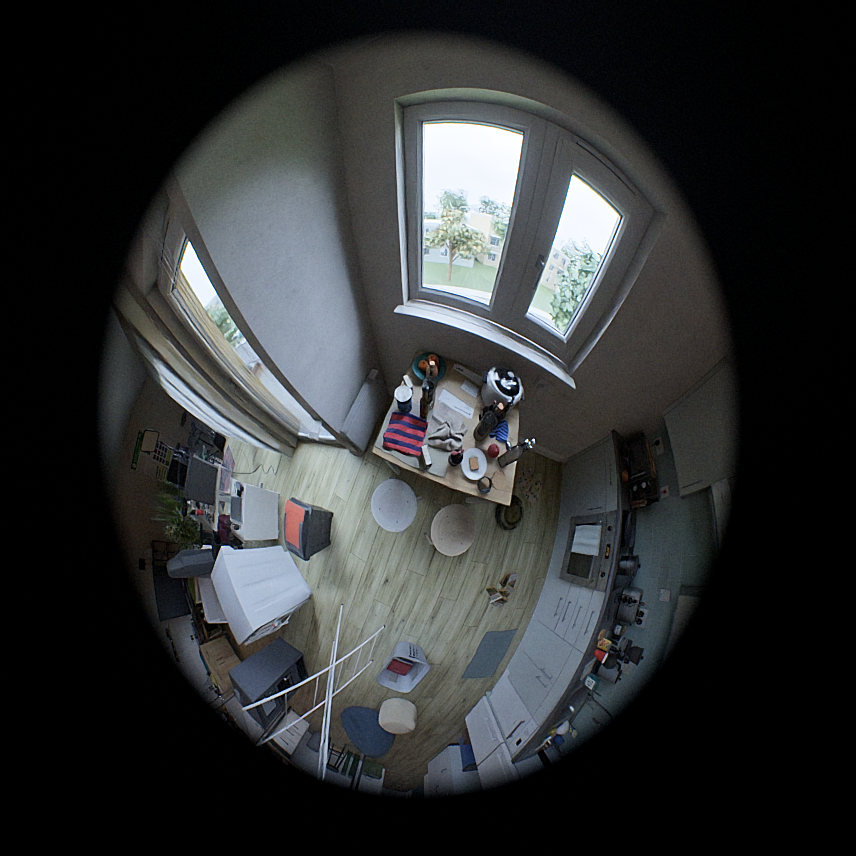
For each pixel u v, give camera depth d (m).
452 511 0.909
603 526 0.443
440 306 0.851
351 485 1.382
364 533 1.196
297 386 0.594
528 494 1.286
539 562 0.950
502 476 0.714
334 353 0.797
